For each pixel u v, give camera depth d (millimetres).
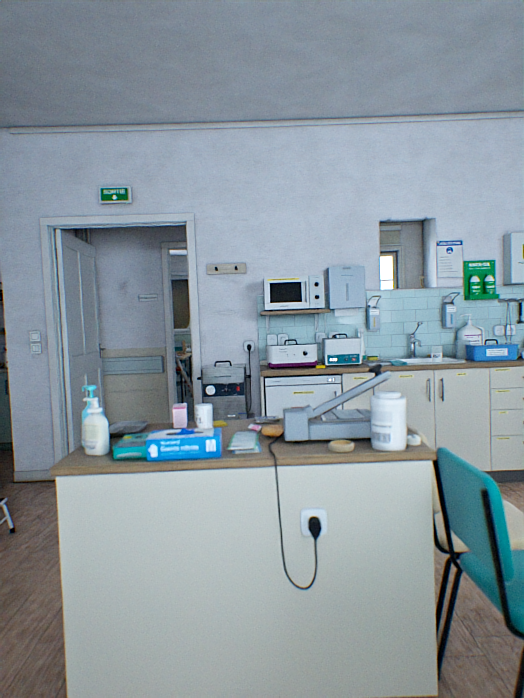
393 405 1587
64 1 2614
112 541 1592
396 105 4042
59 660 2042
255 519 1596
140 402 5890
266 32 2947
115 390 5876
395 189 4304
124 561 1596
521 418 3843
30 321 4308
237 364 4115
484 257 4351
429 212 4320
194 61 3241
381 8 2767
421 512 1605
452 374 3814
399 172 4296
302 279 3960
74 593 1599
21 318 4305
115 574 1598
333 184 4291
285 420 1726
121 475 1580
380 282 4346
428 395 3820
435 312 4359
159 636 1612
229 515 1594
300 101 3891
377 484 1597
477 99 4001
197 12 2736
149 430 2038
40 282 4291
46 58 3153
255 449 1673
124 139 4238
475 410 3833
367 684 1634
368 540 1607
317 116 4193
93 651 1610
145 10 2705
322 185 4290
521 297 4366
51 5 2643
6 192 4244
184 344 8630
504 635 2093
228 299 4329
